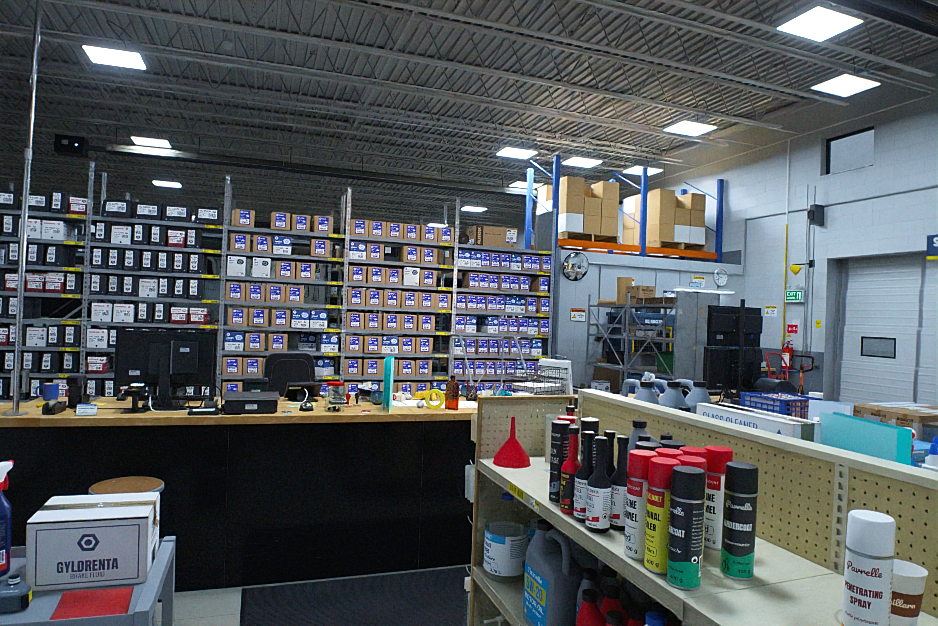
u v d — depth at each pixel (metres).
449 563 3.601
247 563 3.219
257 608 2.971
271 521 3.261
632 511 1.319
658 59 6.830
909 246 7.515
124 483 2.835
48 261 5.033
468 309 6.297
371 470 3.443
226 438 3.184
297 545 3.306
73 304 6.769
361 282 5.961
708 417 1.746
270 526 3.259
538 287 6.618
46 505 1.486
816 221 8.684
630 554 1.318
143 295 5.320
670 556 1.188
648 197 10.507
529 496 1.783
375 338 5.958
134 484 2.828
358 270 5.950
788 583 1.205
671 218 10.276
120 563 1.438
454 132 10.823
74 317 6.772
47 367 5.033
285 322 5.703
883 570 0.888
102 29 6.966
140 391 3.074
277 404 3.279
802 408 4.004
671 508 1.195
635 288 7.527
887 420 6.353
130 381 3.323
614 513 1.498
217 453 3.169
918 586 0.991
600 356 9.233
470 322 6.326
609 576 1.652
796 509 1.372
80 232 7.041
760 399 4.085
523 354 6.533
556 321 8.978
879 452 1.330
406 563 3.513
